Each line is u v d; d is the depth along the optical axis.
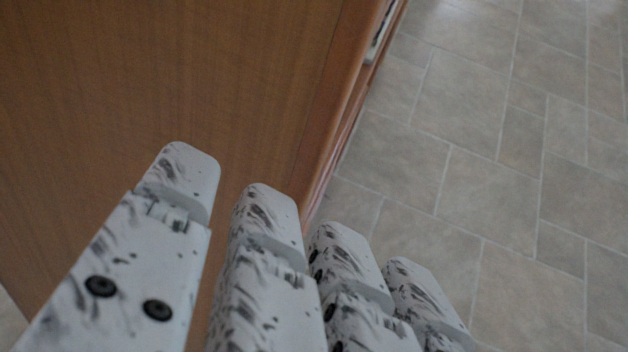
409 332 0.085
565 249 1.572
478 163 1.711
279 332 0.064
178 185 0.088
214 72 0.229
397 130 1.722
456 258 1.467
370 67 0.789
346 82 0.208
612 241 1.632
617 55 2.297
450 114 1.826
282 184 0.275
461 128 1.795
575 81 2.110
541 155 1.800
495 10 2.303
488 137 1.797
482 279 1.444
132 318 0.052
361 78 0.770
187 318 0.058
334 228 0.115
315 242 0.116
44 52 0.262
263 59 0.213
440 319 0.100
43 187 0.385
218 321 0.070
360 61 0.202
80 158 0.332
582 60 2.213
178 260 0.066
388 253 1.429
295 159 0.255
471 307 1.384
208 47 0.219
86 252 0.059
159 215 0.077
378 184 1.567
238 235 0.092
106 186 0.348
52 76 0.275
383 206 1.521
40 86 0.286
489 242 1.526
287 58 0.208
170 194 0.086
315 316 0.073
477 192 1.634
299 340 0.065
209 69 0.229
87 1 0.224
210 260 0.378
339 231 0.114
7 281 0.629
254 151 0.262
